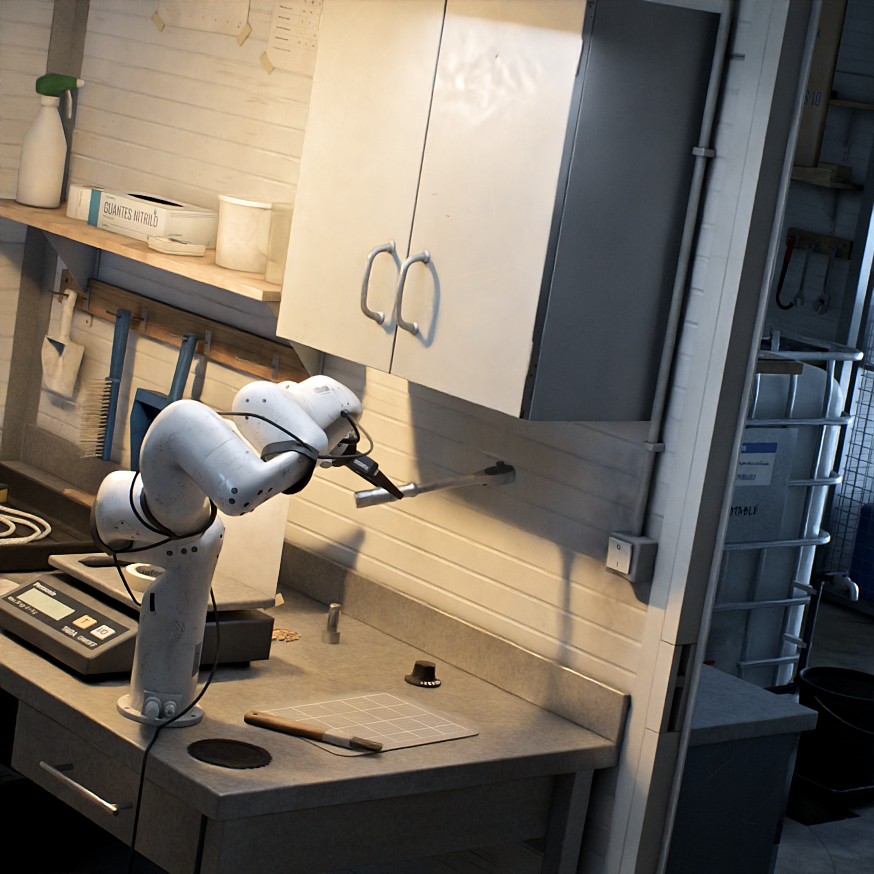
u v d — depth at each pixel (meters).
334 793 3.203
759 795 3.867
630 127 3.339
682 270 3.442
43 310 4.837
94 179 4.693
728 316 3.400
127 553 3.290
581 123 3.275
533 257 3.311
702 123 3.409
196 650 3.329
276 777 3.172
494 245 3.376
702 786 3.764
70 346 4.634
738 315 3.400
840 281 8.453
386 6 3.559
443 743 3.430
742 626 6.443
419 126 3.500
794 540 6.447
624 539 3.507
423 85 3.492
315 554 4.125
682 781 3.728
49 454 4.795
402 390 3.964
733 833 3.846
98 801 3.259
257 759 3.229
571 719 3.632
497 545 3.783
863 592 8.392
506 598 3.767
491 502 3.794
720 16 3.404
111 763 3.312
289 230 4.203
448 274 3.450
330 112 3.663
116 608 3.576
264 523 3.980
